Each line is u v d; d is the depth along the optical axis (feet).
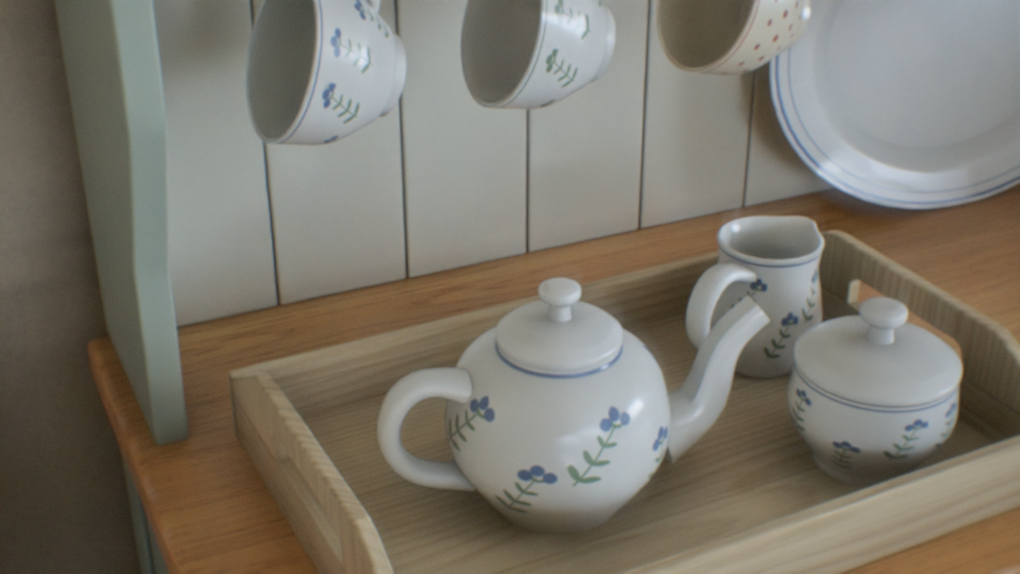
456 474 2.411
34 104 2.861
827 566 2.321
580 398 2.259
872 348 2.463
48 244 3.004
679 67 2.728
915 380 2.403
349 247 3.206
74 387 3.180
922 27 3.569
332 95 2.285
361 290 3.264
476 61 2.650
